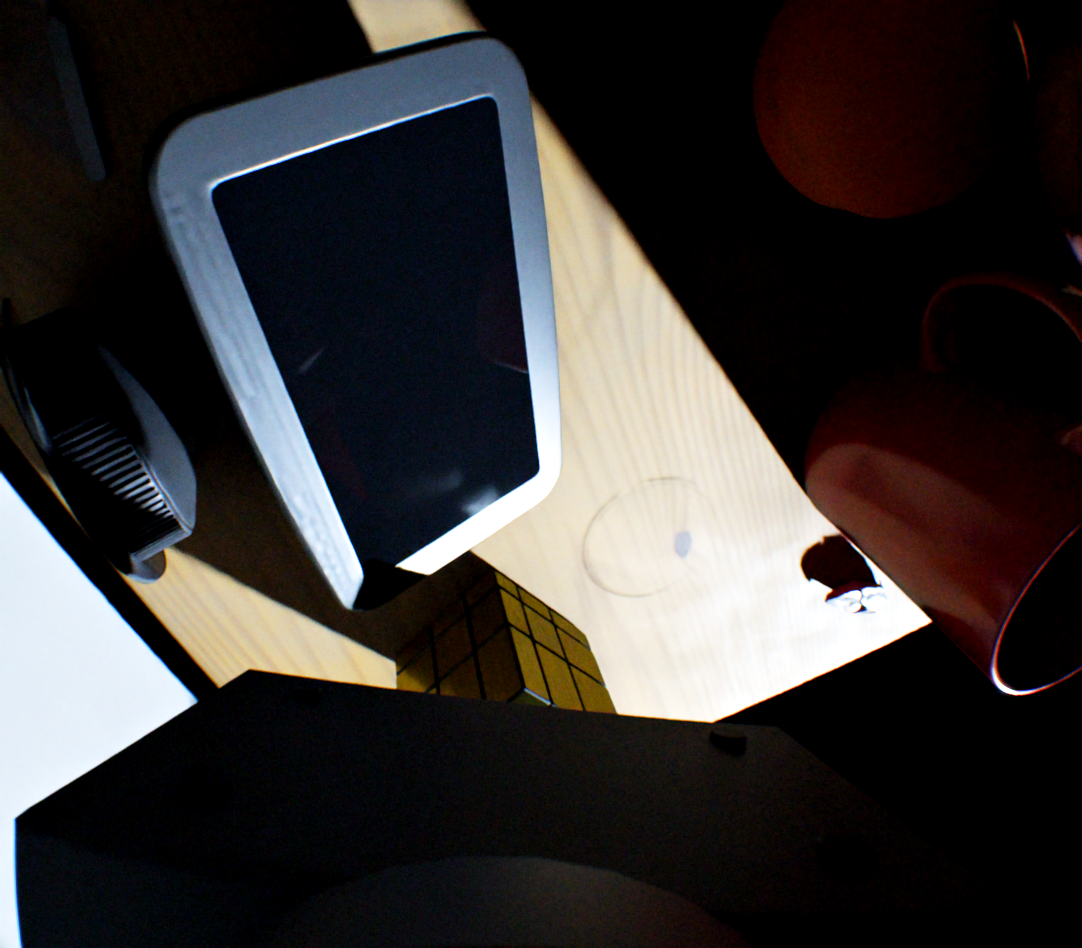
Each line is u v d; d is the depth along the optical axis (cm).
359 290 13.8
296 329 13.3
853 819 7.4
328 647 24.4
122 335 17.8
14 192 15.5
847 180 14.1
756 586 26.8
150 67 14.9
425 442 16.9
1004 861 234.8
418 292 14.7
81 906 5.2
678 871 6.0
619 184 18.2
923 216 20.2
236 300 12.3
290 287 12.8
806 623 28.6
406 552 18.5
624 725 10.7
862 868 6.1
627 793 7.9
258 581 22.4
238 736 8.3
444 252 14.6
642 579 25.5
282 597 22.9
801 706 106.8
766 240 19.8
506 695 19.1
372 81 11.9
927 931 5.1
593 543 24.2
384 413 15.7
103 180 15.9
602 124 17.4
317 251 12.8
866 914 5.3
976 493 16.6
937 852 6.4
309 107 11.4
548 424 19.7
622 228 18.8
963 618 16.7
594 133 17.5
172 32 14.6
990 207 20.5
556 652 22.4
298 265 12.7
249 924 5.2
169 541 15.3
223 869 5.3
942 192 13.7
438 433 17.1
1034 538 14.8
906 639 135.9
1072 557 19.6
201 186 10.9
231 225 11.6
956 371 20.0
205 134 10.6
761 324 21.1
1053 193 17.6
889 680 141.4
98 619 22.5
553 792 7.8
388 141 12.6
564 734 10.0
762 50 14.8
